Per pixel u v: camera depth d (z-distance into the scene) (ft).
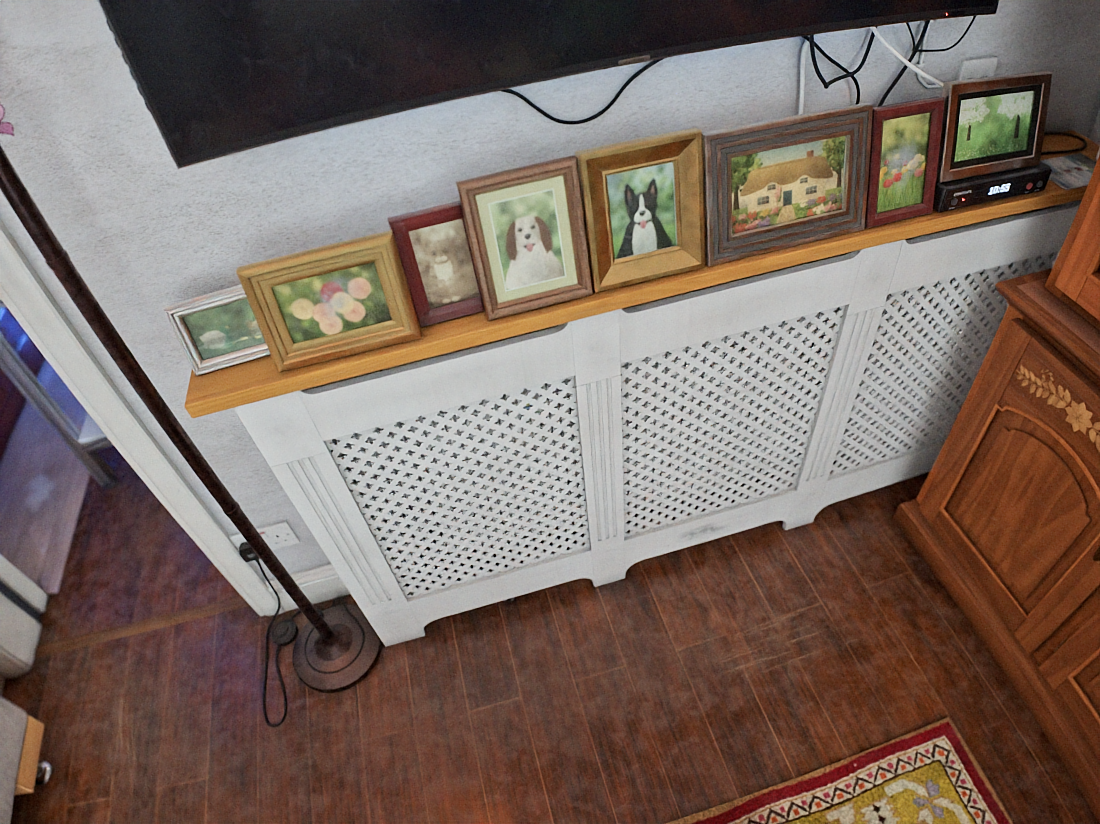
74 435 6.357
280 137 2.780
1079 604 3.621
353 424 3.534
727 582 5.292
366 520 4.164
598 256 3.209
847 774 4.131
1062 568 3.746
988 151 3.368
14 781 4.149
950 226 3.510
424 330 3.287
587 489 4.457
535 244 3.138
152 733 4.920
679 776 4.314
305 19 2.462
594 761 4.458
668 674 4.827
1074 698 3.756
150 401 3.174
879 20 3.023
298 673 5.120
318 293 3.050
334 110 2.756
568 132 3.372
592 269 3.234
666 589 5.318
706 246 3.313
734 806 4.106
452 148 3.284
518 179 2.931
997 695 4.333
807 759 4.266
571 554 5.003
